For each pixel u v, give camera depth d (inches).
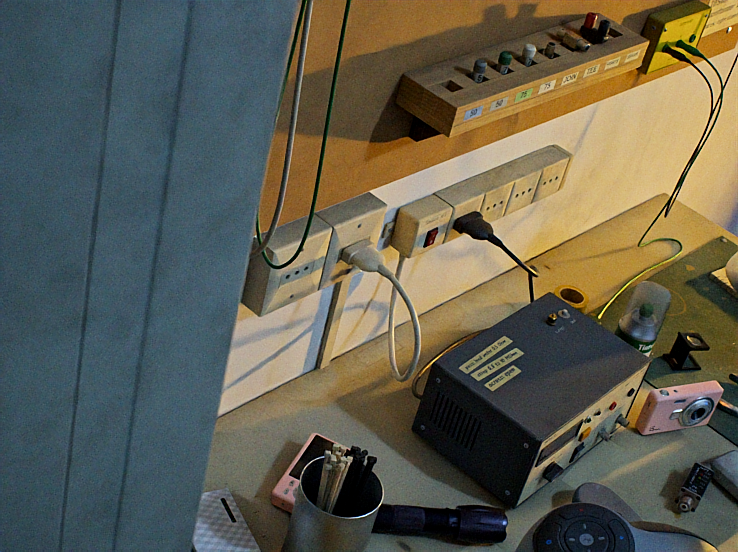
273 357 56.50
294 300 52.76
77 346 15.77
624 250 73.59
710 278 72.90
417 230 56.85
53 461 16.73
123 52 13.59
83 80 13.38
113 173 14.52
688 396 59.96
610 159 71.44
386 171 53.37
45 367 15.54
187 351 17.59
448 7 49.99
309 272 52.41
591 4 58.33
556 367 56.30
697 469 58.08
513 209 62.73
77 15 12.83
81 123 13.70
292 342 56.99
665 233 76.08
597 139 68.70
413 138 52.91
